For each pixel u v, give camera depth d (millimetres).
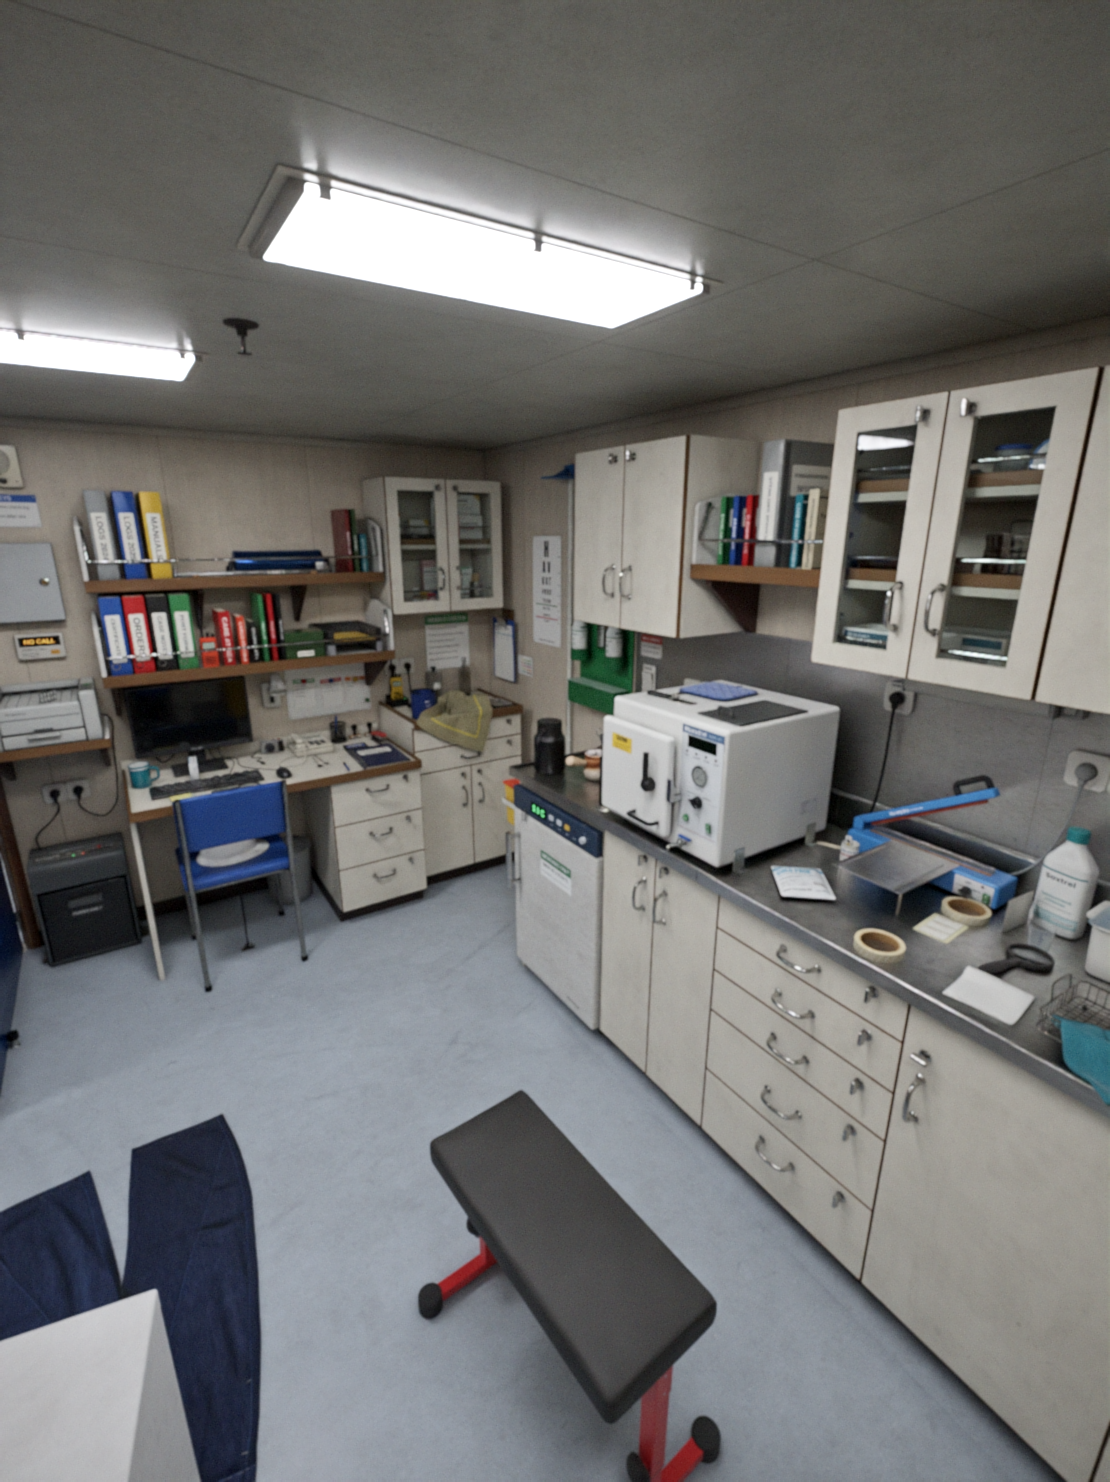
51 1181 1953
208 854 2812
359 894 3203
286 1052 2437
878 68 659
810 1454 1371
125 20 595
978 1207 1330
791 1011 1606
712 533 2127
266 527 3158
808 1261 1735
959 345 1634
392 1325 1596
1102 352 1429
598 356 1729
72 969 2904
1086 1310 1192
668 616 2191
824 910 1647
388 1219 1843
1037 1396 1290
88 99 703
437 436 3147
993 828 1759
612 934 2264
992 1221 1311
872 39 620
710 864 1876
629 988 2230
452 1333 1580
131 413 2532
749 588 2236
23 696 2670
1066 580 1275
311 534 3271
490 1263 1708
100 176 855
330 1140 2083
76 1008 2665
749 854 1867
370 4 578
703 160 821
